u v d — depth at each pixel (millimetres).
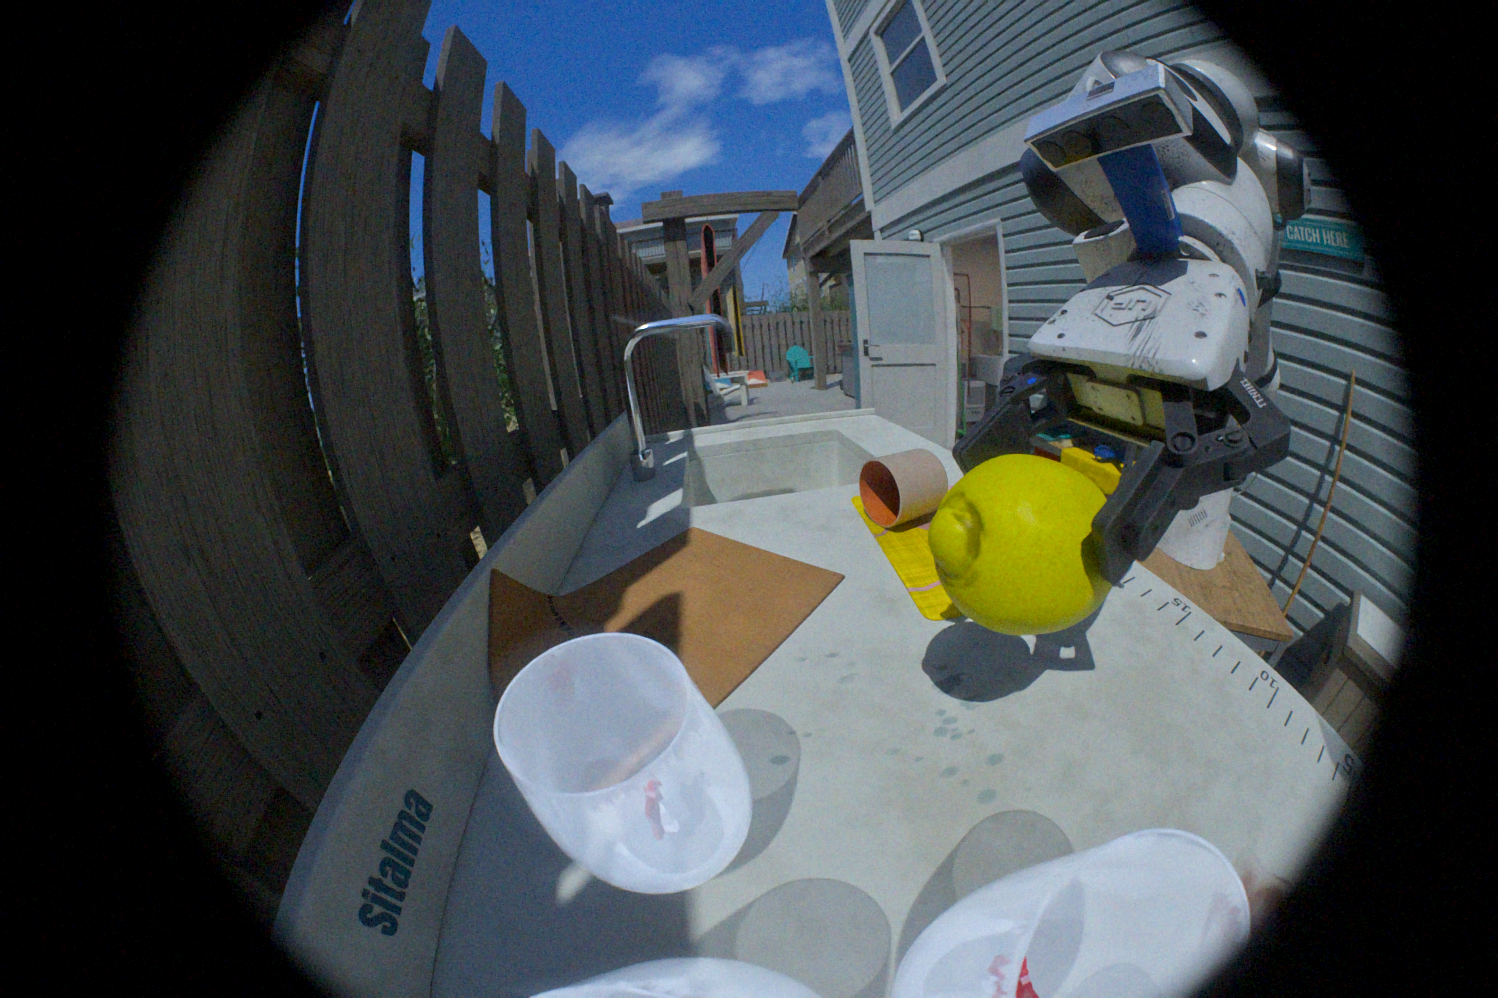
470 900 92
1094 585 100
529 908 100
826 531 451
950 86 1731
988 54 1195
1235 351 63
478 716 193
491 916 88
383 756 102
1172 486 75
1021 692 207
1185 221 79
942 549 125
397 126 174
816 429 901
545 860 129
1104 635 226
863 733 207
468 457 444
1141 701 160
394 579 274
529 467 669
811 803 168
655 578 385
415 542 317
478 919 84
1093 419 143
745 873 133
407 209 294
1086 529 99
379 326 254
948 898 103
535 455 670
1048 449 1821
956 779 164
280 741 89
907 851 132
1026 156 179
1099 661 206
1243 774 67
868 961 82
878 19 1855
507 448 561
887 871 124
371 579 253
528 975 64
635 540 474
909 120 2437
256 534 116
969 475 135
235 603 87
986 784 155
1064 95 943
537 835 143
